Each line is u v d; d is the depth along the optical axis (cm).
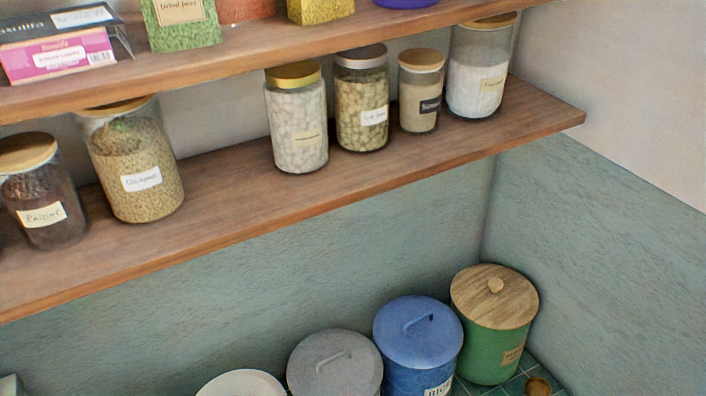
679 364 119.1
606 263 128.9
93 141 82.9
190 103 101.1
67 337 117.6
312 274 144.8
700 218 103.6
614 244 124.8
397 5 83.7
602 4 108.4
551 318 154.9
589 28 112.8
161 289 122.6
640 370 130.1
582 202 129.7
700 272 107.2
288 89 90.8
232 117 106.9
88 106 65.7
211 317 135.4
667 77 100.8
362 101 98.0
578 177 128.3
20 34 65.2
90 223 90.3
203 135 106.1
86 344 121.2
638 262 120.2
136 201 86.4
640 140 110.1
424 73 102.1
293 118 92.3
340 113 102.3
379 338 140.6
